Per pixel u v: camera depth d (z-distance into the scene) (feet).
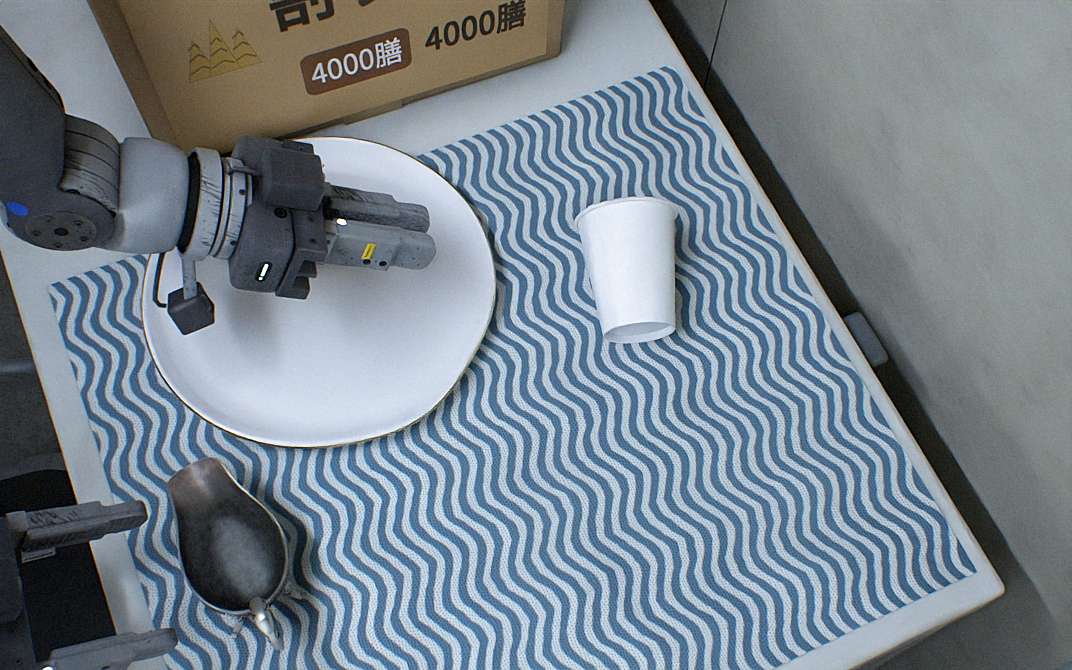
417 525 2.787
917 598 2.760
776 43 3.502
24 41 3.327
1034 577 3.255
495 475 2.846
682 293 3.072
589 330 3.017
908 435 2.935
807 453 2.900
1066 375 2.781
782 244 3.148
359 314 2.983
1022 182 2.669
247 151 2.506
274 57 2.899
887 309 3.466
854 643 2.714
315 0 2.786
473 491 2.827
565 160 3.229
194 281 2.575
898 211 3.208
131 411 2.879
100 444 2.841
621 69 3.368
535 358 2.979
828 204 3.568
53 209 2.233
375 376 2.914
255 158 2.502
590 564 2.764
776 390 2.967
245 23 2.761
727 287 3.084
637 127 3.284
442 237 3.085
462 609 2.709
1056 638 3.268
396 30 2.988
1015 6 2.480
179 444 2.849
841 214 3.515
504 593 2.728
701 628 2.711
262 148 2.529
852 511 2.842
